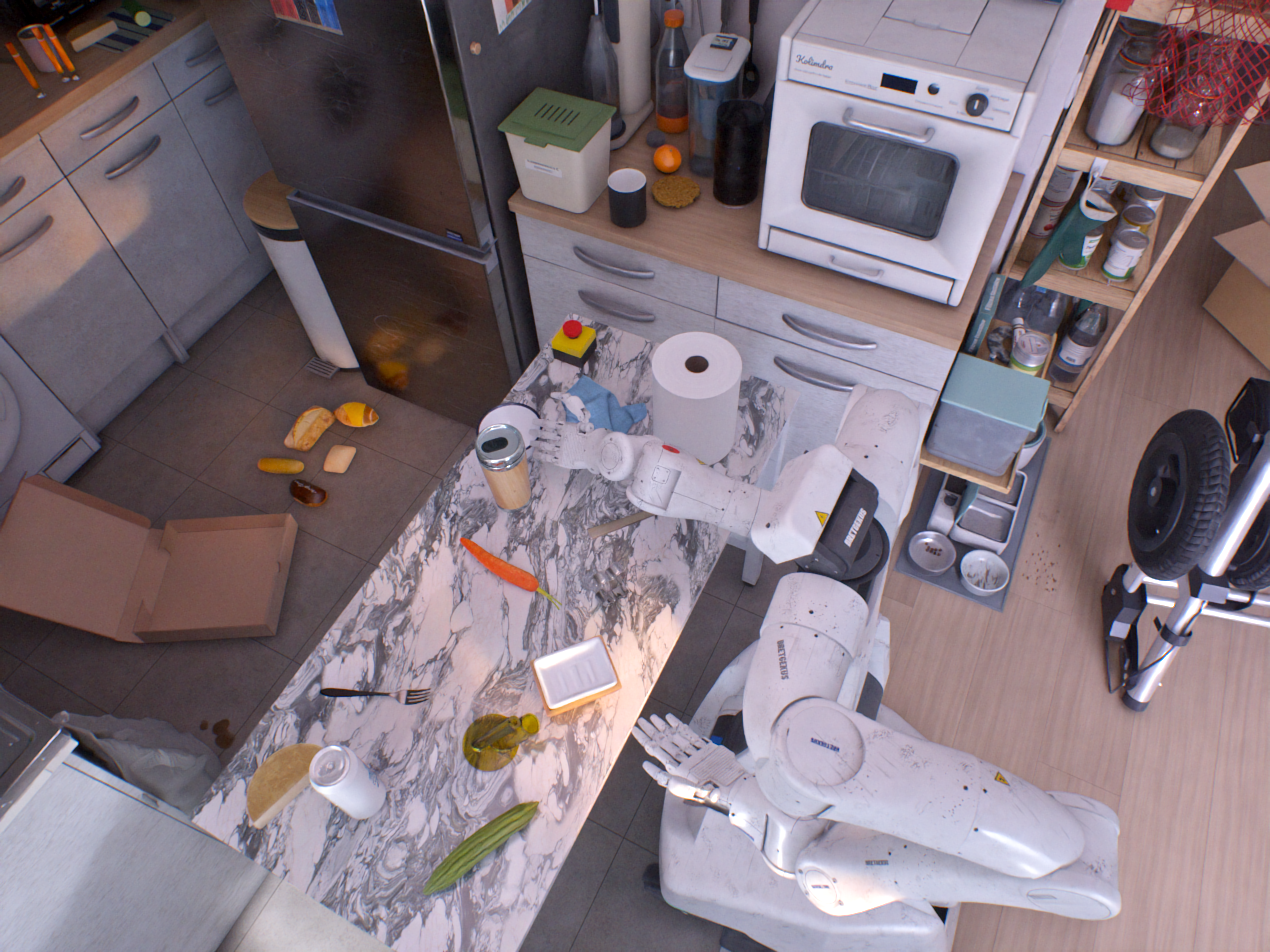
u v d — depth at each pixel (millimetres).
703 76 1726
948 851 780
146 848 1518
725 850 1594
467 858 1189
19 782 1201
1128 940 1814
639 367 1758
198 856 1671
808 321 1783
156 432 2707
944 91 1344
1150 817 1955
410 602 1462
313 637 2281
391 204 1944
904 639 2227
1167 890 1867
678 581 1470
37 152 2187
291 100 1829
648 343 1796
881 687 1301
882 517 984
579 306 2098
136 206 2495
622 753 2078
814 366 1877
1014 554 2359
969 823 759
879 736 801
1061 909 801
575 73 2019
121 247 2498
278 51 1732
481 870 1213
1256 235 2550
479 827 1247
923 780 772
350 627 1438
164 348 2828
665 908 1879
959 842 765
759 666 863
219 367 2862
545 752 1307
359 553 2427
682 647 2233
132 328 2630
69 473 2590
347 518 2497
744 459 1615
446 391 2498
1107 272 2191
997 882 822
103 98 2291
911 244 1582
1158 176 1904
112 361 2608
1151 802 1974
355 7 1550
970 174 1425
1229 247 2535
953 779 772
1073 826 783
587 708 1345
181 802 1552
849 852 980
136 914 1559
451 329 2229
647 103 2071
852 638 877
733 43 1780
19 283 2266
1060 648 2199
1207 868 1889
